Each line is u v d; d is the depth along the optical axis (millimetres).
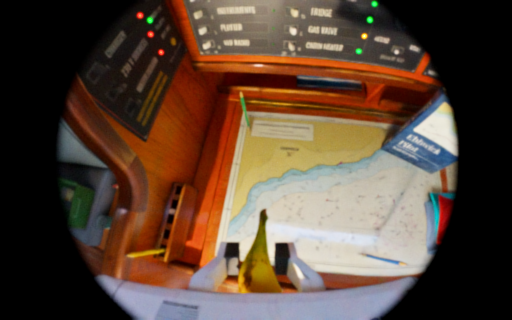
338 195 433
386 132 485
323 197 434
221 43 346
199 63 390
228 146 509
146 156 295
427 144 356
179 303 74
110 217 918
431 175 426
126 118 239
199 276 98
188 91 404
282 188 451
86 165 1010
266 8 275
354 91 546
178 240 362
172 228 344
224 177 475
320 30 293
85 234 836
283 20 289
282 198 442
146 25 239
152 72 276
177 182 381
